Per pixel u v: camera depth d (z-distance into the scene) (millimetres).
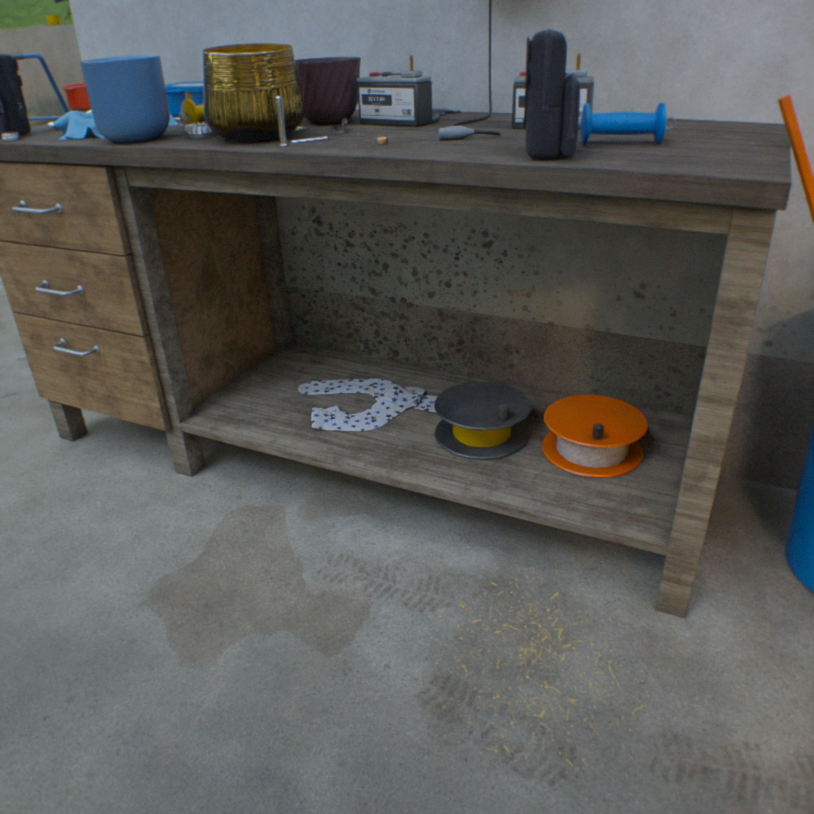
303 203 1976
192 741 1194
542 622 1401
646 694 1241
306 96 1499
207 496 1812
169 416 1808
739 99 1398
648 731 1177
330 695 1269
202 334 1853
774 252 1503
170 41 1916
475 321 1912
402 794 1099
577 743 1164
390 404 1831
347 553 1603
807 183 1162
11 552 1643
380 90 1464
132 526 1715
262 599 1486
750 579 1476
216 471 1910
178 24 1880
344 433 1731
